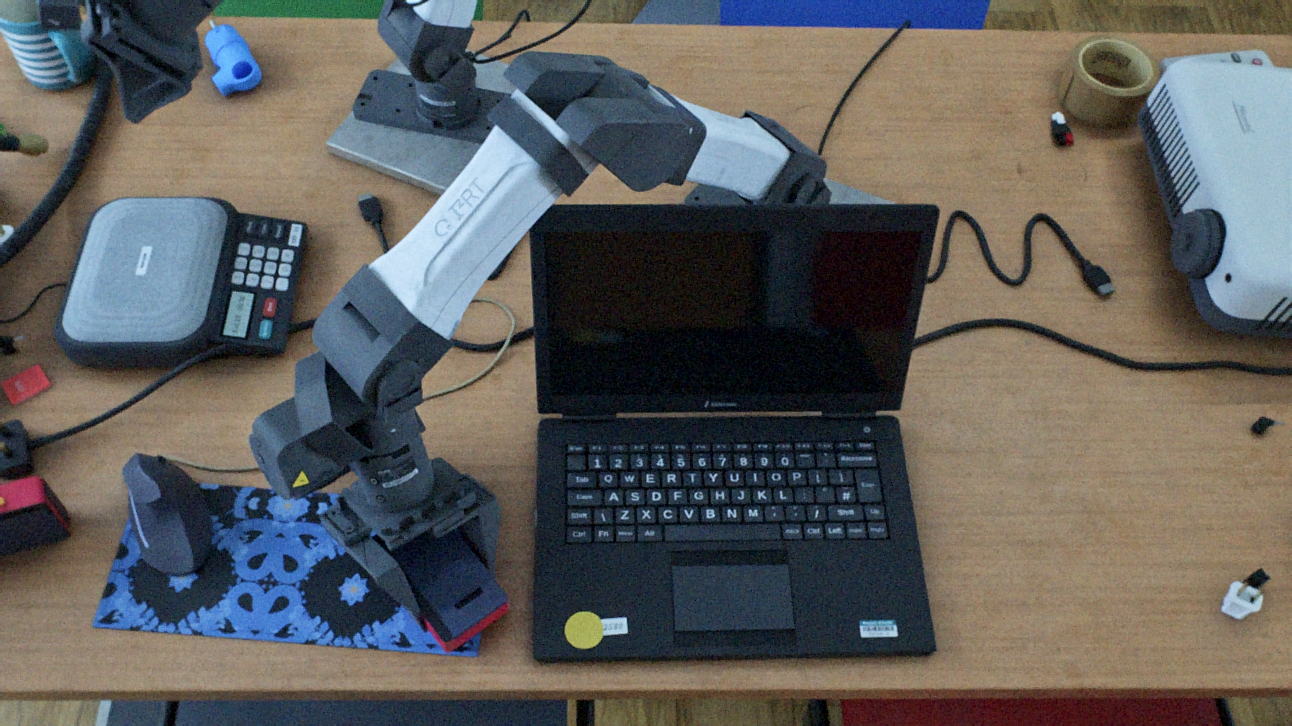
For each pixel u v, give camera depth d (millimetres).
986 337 1231
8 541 1051
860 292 1065
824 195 1182
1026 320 1244
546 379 1113
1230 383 1210
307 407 915
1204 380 1211
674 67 1428
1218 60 1441
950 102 1412
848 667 1037
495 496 1022
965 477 1142
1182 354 1227
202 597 1050
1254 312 1171
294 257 1233
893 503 1109
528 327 1218
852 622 1045
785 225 1018
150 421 1145
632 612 1043
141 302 1159
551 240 1018
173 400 1158
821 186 1165
